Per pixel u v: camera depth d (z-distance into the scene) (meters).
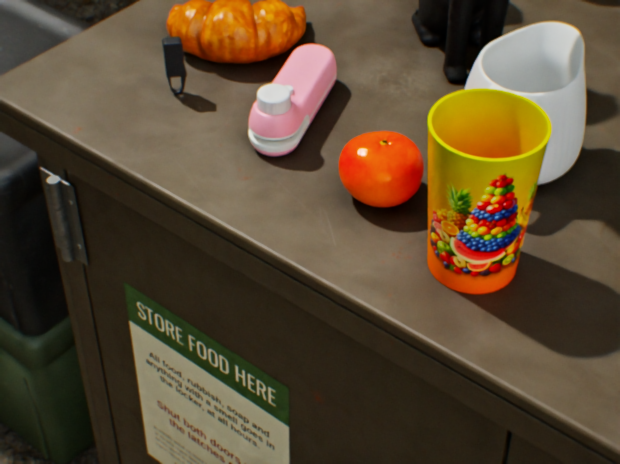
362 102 0.972
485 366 0.745
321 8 1.090
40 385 1.702
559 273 0.812
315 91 0.935
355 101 0.974
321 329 0.904
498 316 0.780
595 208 0.867
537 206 0.868
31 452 1.864
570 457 0.728
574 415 0.715
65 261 1.112
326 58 0.964
